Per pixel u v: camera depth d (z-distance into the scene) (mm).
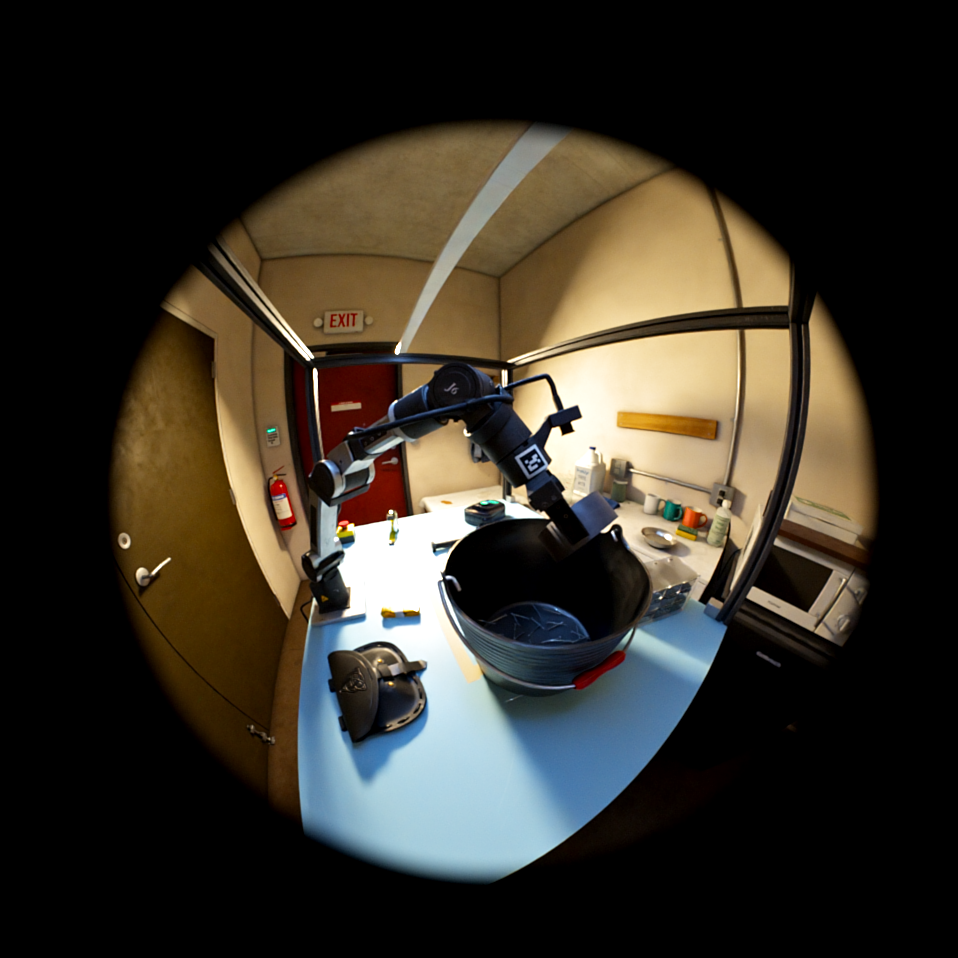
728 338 540
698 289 549
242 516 961
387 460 1953
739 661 360
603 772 167
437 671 357
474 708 290
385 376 1704
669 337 775
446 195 668
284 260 793
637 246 666
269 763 349
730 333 524
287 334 356
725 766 309
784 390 411
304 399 1415
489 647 240
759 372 480
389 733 230
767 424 512
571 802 135
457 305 1677
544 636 434
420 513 2168
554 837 92
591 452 1218
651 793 353
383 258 1196
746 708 293
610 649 229
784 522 349
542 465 236
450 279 1543
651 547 718
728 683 373
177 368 353
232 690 429
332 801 106
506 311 1798
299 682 822
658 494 1052
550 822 113
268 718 539
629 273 789
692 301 601
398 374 1663
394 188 541
